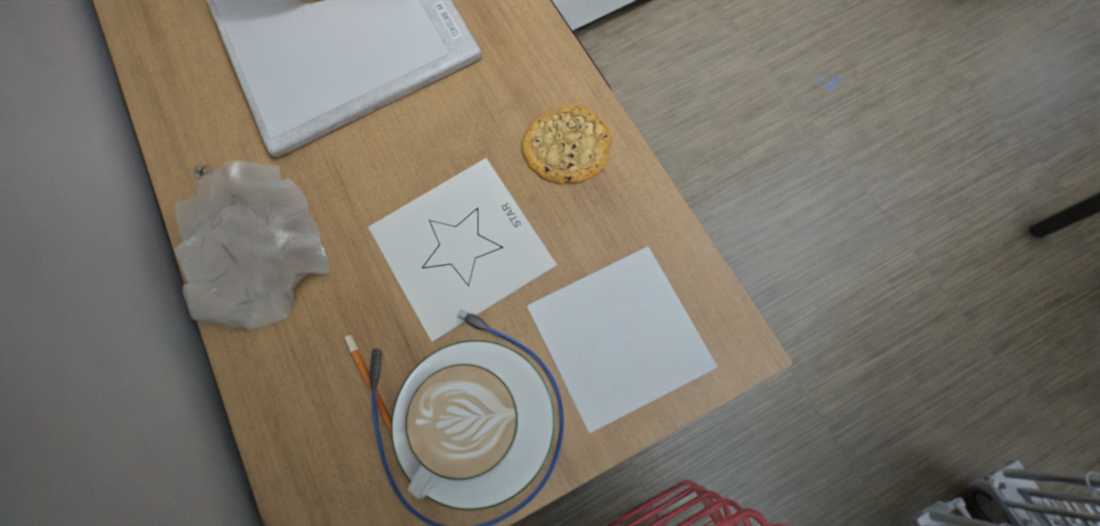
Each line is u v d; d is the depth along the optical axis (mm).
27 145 519
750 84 1682
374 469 552
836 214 1544
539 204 627
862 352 1429
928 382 1397
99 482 413
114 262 553
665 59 1725
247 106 690
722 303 582
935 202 1538
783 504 1334
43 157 532
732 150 1620
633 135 646
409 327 594
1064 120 1589
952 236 1506
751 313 577
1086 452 1329
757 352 565
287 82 672
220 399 606
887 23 1719
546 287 598
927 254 1495
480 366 511
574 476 540
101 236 554
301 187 651
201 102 696
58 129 574
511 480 528
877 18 1727
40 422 392
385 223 629
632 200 622
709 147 1627
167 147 679
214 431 569
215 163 668
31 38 608
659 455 1384
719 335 573
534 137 645
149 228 640
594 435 550
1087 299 1436
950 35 1694
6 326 405
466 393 505
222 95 697
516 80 678
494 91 675
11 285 426
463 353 566
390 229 626
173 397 536
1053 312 1431
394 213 632
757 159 1607
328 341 594
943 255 1492
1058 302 1438
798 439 1376
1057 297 1442
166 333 575
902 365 1413
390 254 617
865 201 1550
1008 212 1517
